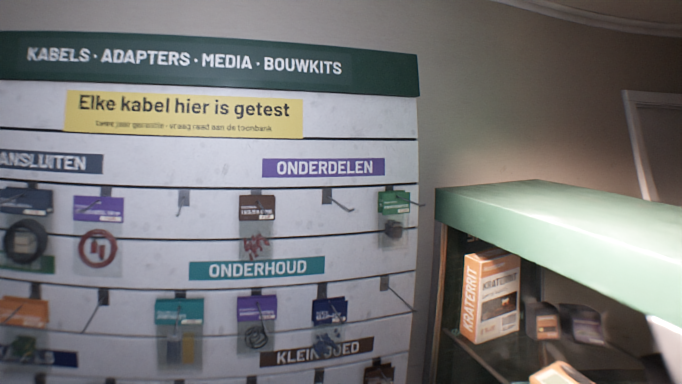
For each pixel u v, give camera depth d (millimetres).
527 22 769
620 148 771
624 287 284
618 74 815
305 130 586
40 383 448
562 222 354
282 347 524
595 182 737
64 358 464
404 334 559
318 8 664
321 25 659
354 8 678
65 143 521
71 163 518
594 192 516
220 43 571
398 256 580
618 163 762
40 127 518
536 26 774
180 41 561
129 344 487
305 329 540
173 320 484
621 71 819
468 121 686
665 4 711
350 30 668
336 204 576
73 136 525
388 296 566
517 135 707
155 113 551
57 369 459
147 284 508
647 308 272
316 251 558
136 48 548
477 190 586
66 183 520
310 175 576
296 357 524
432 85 682
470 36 722
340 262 562
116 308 494
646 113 888
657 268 266
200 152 553
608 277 295
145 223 523
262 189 569
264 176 563
